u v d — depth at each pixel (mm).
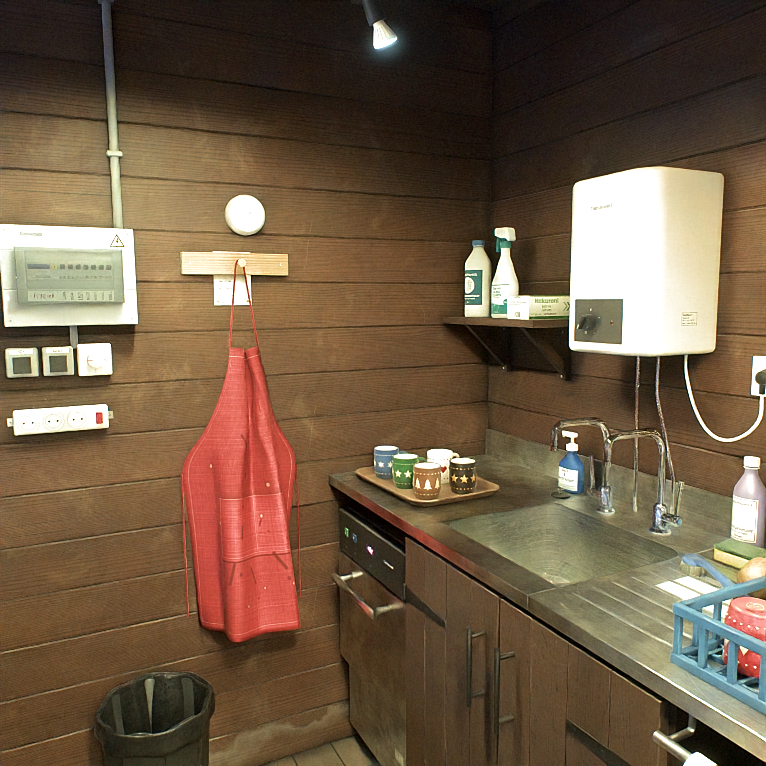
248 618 1835
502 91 2158
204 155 1823
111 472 1802
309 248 1983
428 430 2233
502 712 1326
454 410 2271
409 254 2133
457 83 2145
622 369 1776
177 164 1795
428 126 2115
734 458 1498
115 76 1706
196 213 1830
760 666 869
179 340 1845
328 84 1957
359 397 2107
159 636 1905
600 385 1851
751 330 1444
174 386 1852
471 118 2182
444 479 1948
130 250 1700
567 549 1738
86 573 1800
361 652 1988
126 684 1831
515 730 1290
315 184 1971
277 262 1927
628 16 1688
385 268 2100
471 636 1344
